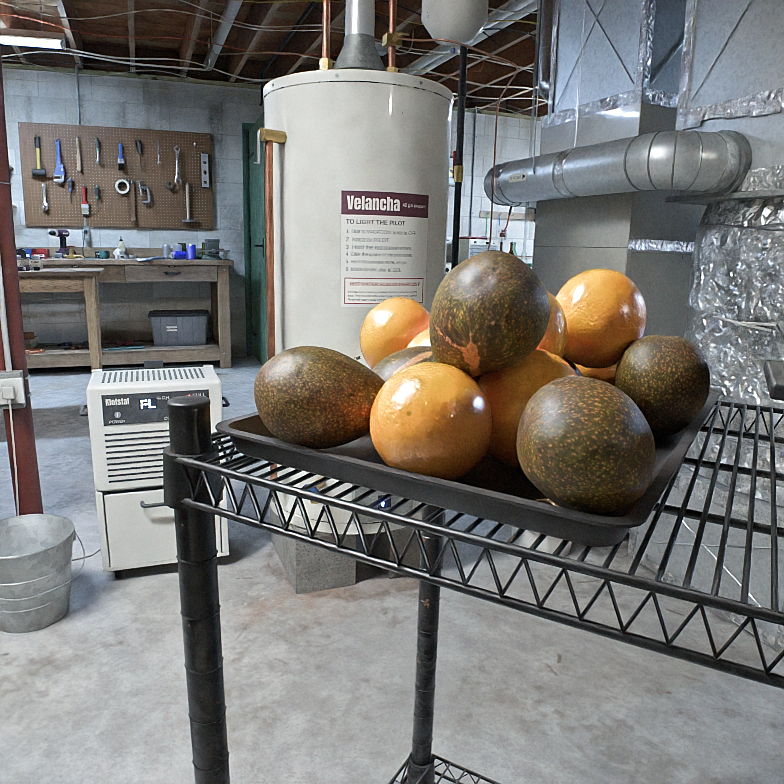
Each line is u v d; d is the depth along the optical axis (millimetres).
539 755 1289
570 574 2044
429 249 1754
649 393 483
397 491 399
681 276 2099
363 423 429
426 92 1635
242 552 2141
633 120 1927
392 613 1803
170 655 1584
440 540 901
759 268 1630
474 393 390
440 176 1744
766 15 1520
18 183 4999
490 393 427
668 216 2024
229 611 1789
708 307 1814
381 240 1662
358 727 1360
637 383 487
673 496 1971
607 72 2047
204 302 5743
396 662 1585
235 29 4744
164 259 5035
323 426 419
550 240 2370
